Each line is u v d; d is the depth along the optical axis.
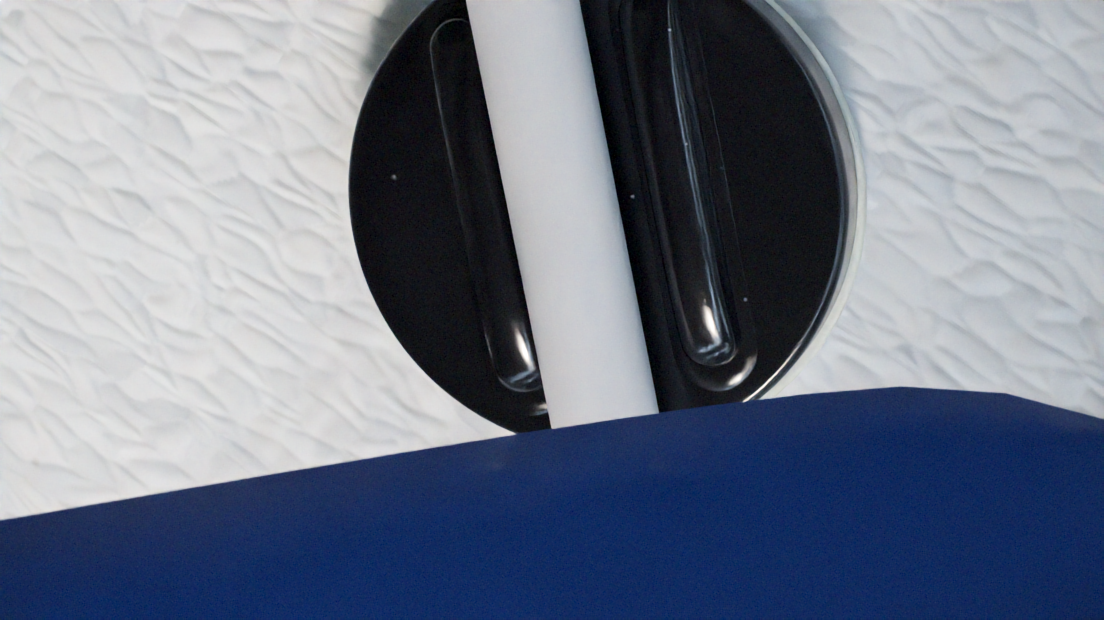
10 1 0.303
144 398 0.309
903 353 0.284
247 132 0.299
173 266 0.304
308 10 0.294
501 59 0.266
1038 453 0.052
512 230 0.272
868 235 0.283
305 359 0.302
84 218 0.306
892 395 0.052
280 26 0.295
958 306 0.282
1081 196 0.276
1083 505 0.053
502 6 0.265
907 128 0.279
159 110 0.301
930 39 0.276
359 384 0.301
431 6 0.279
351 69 0.294
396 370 0.300
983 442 0.051
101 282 0.307
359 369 0.301
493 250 0.277
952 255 0.281
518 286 0.278
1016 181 0.277
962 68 0.276
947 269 0.281
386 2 0.291
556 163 0.267
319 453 0.304
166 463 0.310
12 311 0.311
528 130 0.267
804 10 0.279
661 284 0.278
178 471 0.310
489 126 0.275
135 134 0.302
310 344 0.302
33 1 0.302
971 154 0.278
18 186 0.307
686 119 0.269
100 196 0.305
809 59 0.272
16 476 0.316
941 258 0.281
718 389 0.278
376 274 0.286
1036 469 0.052
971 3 0.274
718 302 0.273
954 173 0.279
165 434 0.309
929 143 0.279
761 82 0.271
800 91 0.270
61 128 0.305
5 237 0.309
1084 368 0.279
